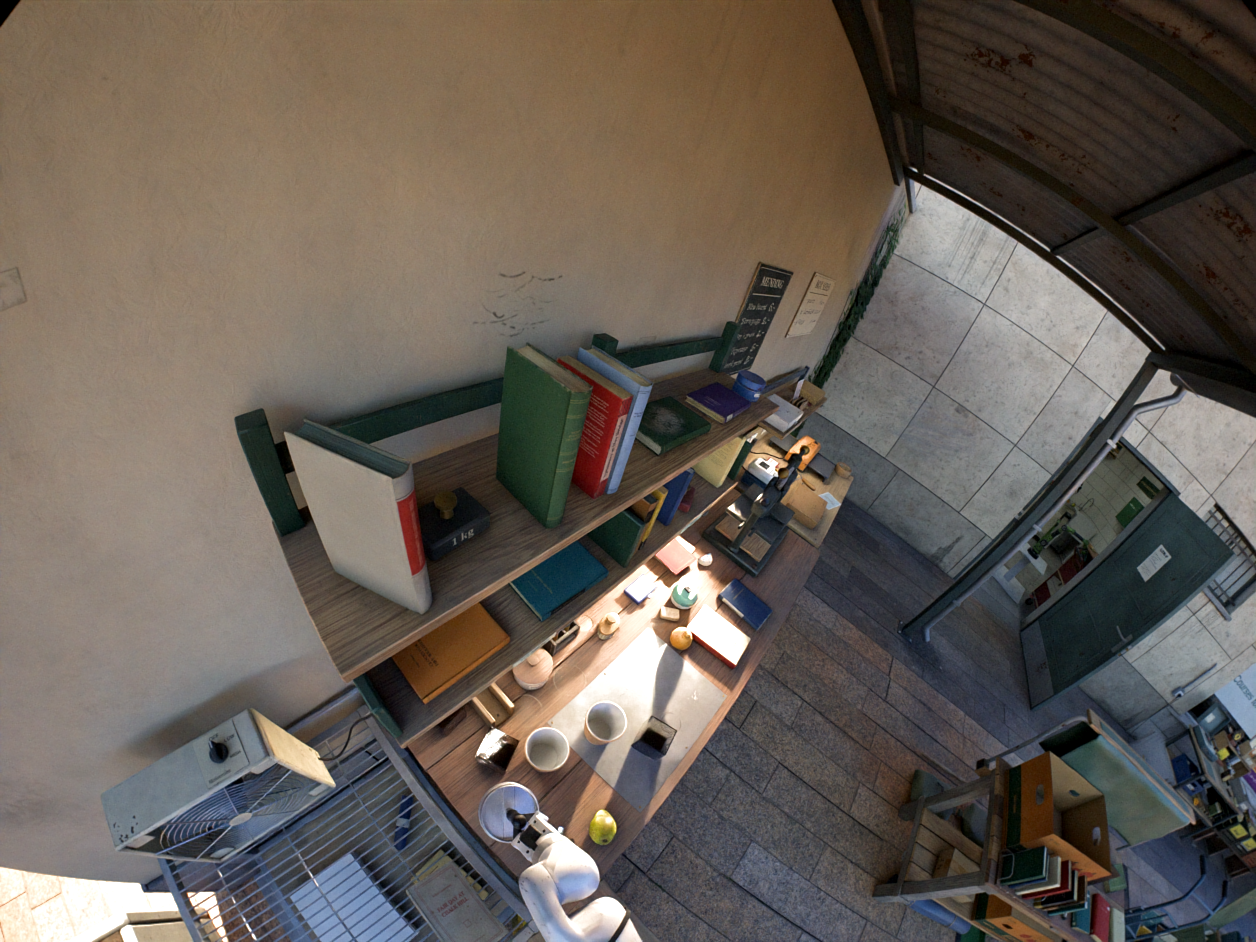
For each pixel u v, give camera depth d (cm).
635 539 85.2
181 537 32.4
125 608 27.7
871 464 365.9
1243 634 121.2
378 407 48.8
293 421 39.5
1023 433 258.9
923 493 339.2
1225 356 60.8
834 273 181.1
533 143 40.9
